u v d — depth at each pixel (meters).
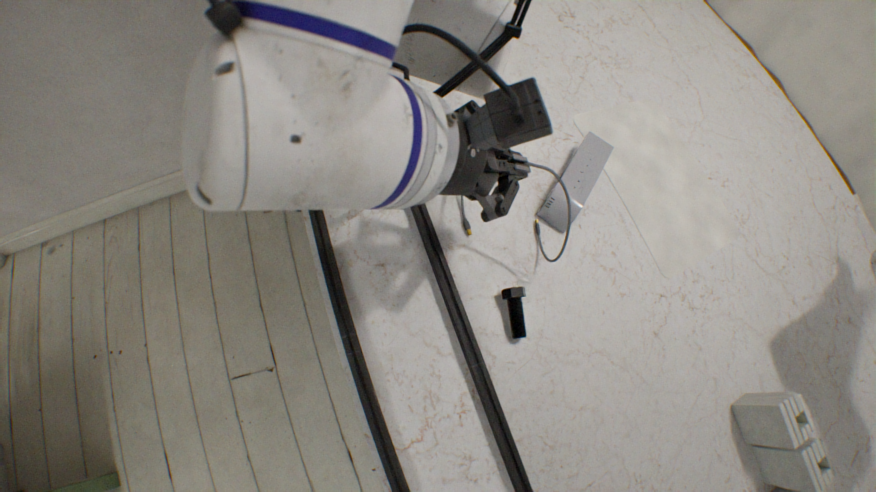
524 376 0.479
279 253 1.435
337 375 1.283
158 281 1.336
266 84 0.154
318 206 0.219
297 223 1.490
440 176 0.263
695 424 0.464
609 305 0.527
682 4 0.896
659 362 0.498
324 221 0.518
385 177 0.224
